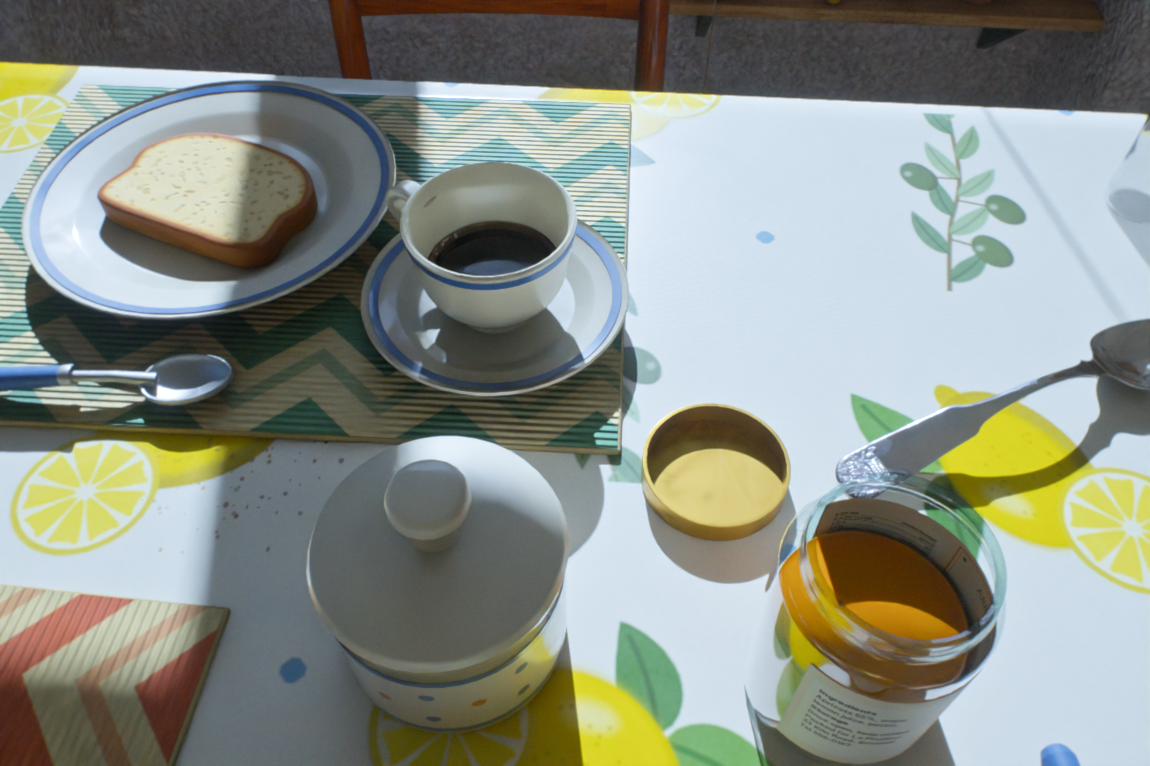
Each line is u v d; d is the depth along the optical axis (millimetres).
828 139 588
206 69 1646
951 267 516
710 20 1384
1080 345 481
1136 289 506
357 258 514
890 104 611
